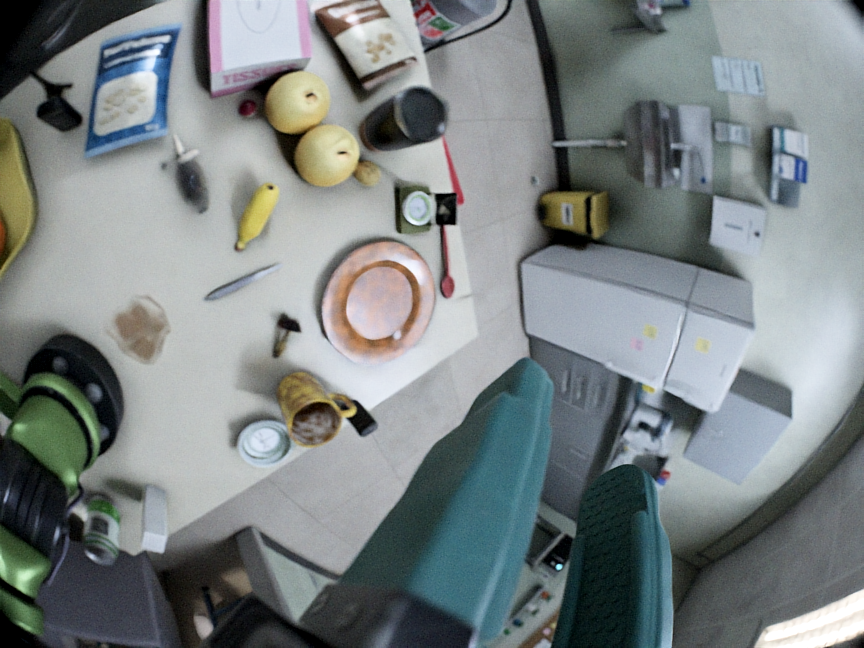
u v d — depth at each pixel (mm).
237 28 154
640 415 1891
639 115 1011
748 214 946
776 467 1218
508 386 73
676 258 1528
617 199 1667
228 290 324
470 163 1401
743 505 1539
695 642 986
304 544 1459
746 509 1511
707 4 445
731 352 984
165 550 826
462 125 1287
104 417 203
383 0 282
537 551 3259
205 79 203
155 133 184
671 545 2506
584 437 2217
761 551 1126
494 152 1475
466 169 1399
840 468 617
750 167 869
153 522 236
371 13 260
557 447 2589
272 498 1239
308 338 431
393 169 428
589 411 2043
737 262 1188
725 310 1014
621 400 1749
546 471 2964
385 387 561
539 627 2314
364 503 1690
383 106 304
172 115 197
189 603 916
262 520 1223
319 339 444
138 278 240
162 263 259
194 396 329
